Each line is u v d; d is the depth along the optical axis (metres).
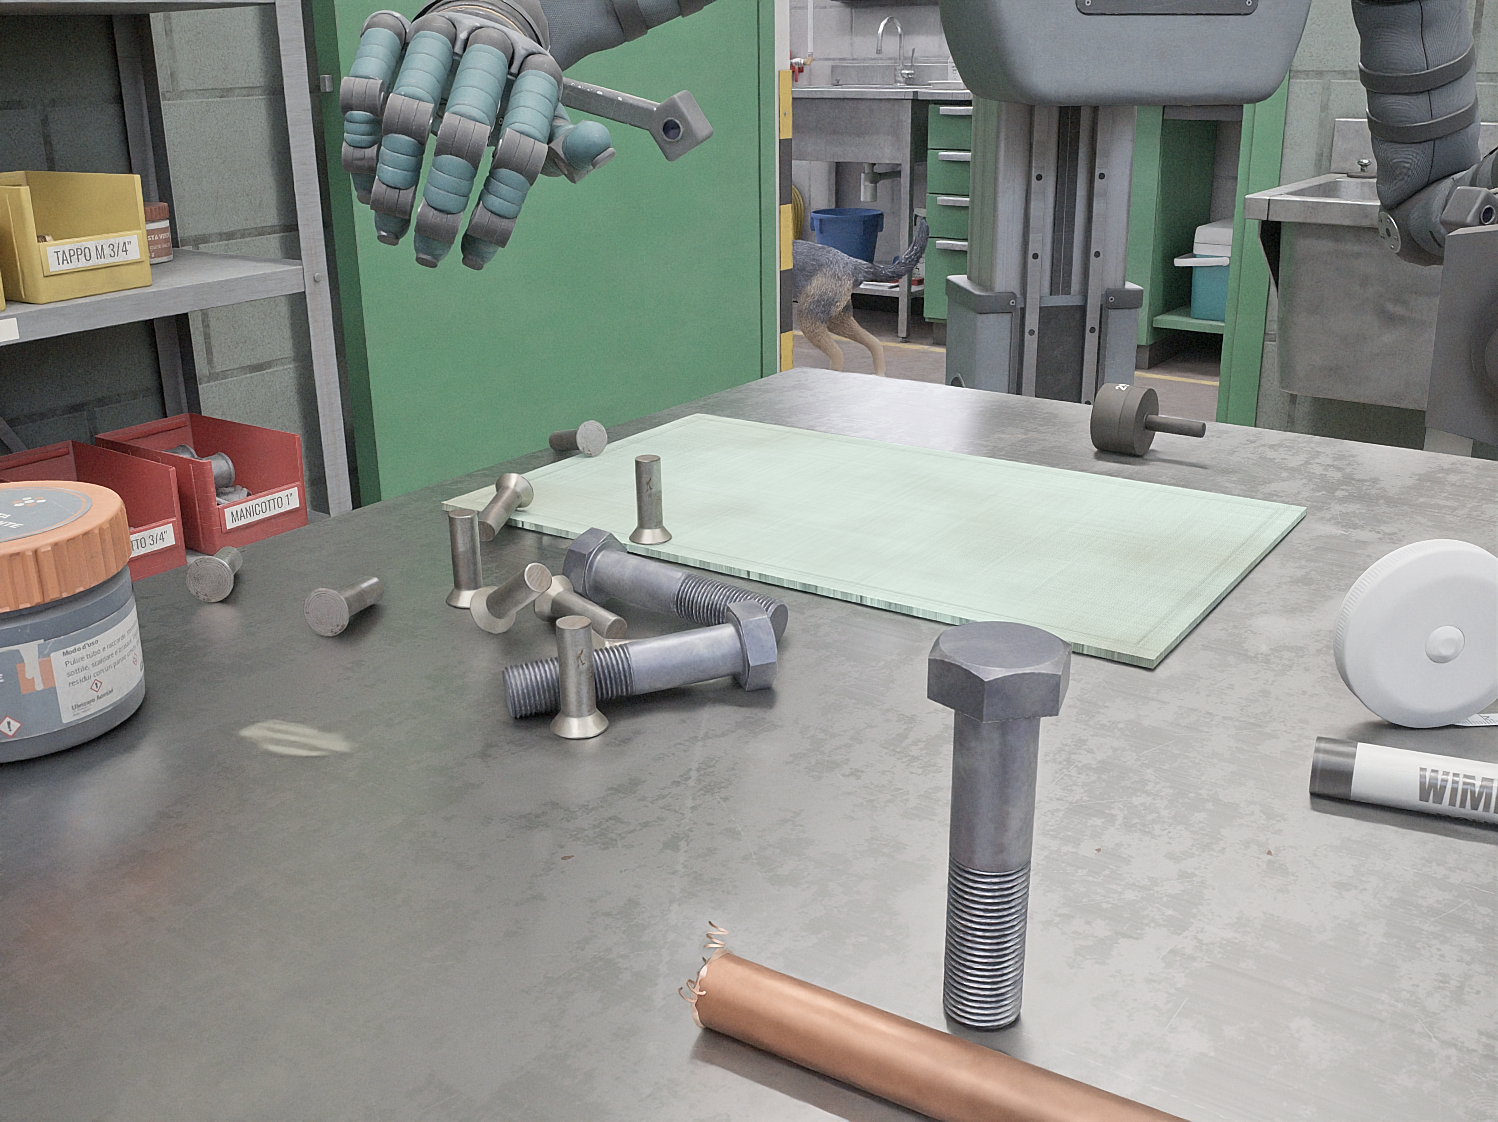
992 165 1.116
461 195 0.508
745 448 0.688
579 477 0.646
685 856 0.349
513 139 0.507
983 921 0.275
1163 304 4.848
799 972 0.304
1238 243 2.265
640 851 0.351
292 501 1.855
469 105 0.505
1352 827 0.356
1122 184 1.122
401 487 2.192
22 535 0.390
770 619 0.465
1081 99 0.931
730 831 0.360
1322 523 0.581
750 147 2.699
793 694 0.435
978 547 0.548
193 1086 0.272
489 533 0.572
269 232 2.147
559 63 0.932
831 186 5.913
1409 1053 0.275
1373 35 1.017
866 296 6.011
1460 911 0.320
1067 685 0.266
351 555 0.562
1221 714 0.417
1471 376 0.442
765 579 0.525
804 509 0.596
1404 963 0.302
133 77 1.910
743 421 0.737
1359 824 0.357
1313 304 1.857
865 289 5.431
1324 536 0.565
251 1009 0.294
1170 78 0.928
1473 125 1.050
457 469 2.275
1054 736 0.406
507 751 0.403
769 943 0.314
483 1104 0.267
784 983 0.277
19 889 0.338
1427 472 0.647
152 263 1.819
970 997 0.282
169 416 2.053
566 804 0.374
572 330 2.419
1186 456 0.677
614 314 2.493
